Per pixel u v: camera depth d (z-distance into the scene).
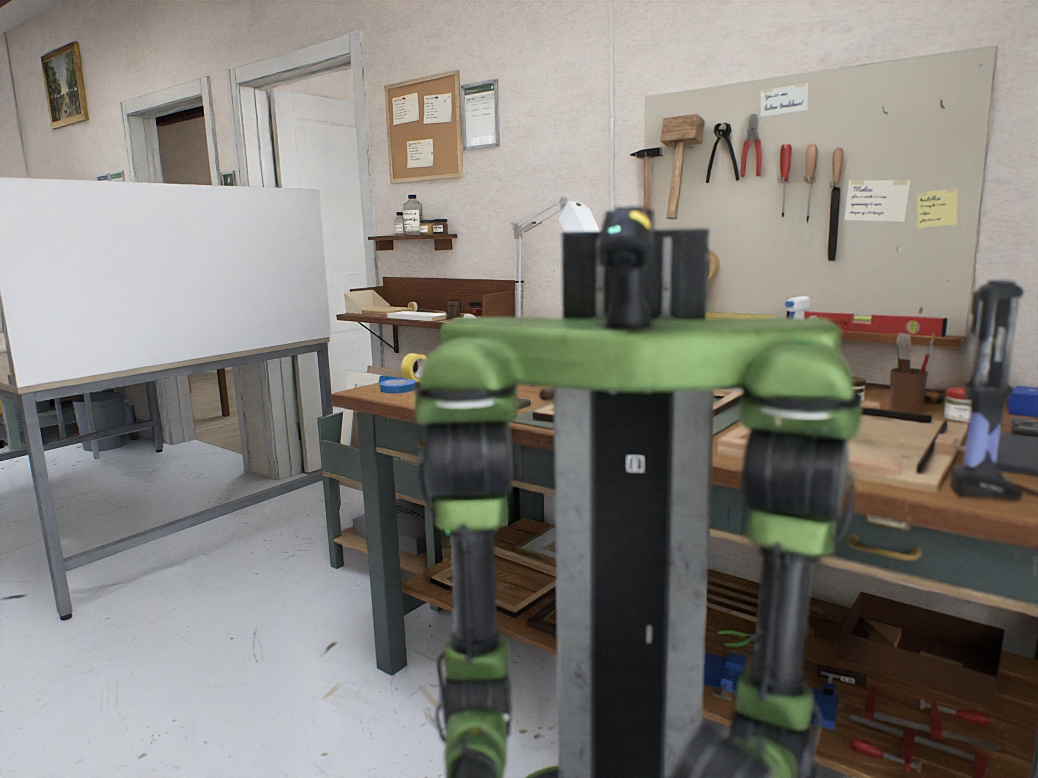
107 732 1.940
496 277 2.732
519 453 1.682
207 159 9.052
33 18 4.822
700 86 2.113
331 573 2.847
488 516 0.984
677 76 2.150
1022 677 1.687
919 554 1.175
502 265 2.703
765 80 1.979
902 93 1.783
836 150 1.875
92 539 3.219
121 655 2.305
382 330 3.194
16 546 3.158
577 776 1.247
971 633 1.791
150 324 2.644
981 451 1.116
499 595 2.134
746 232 2.092
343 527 3.297
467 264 2.810
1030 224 1.688
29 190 2.278
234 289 2.907
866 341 1.852
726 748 0.624
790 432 0.873
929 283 1.826
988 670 1.706
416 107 2.808
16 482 4.015
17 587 2.777
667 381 0.913
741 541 1.373
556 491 1.138
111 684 2.153
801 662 0.899
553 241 2.540
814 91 1.908
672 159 2.190
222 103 3.629
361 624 2.466
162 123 8.345
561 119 2.426
